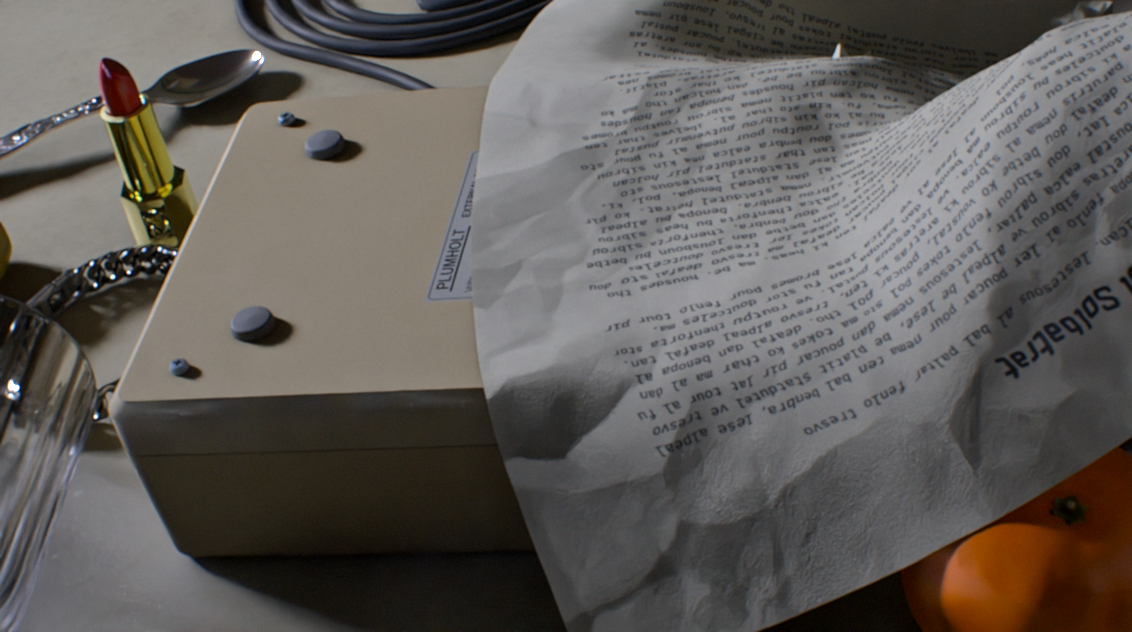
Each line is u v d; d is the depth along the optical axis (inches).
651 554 19.87
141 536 23.46
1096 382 18.70
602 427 20.21
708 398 20.04
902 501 19.05
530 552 22.17
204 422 21.35
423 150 24.20
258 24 32.27
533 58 26.08
